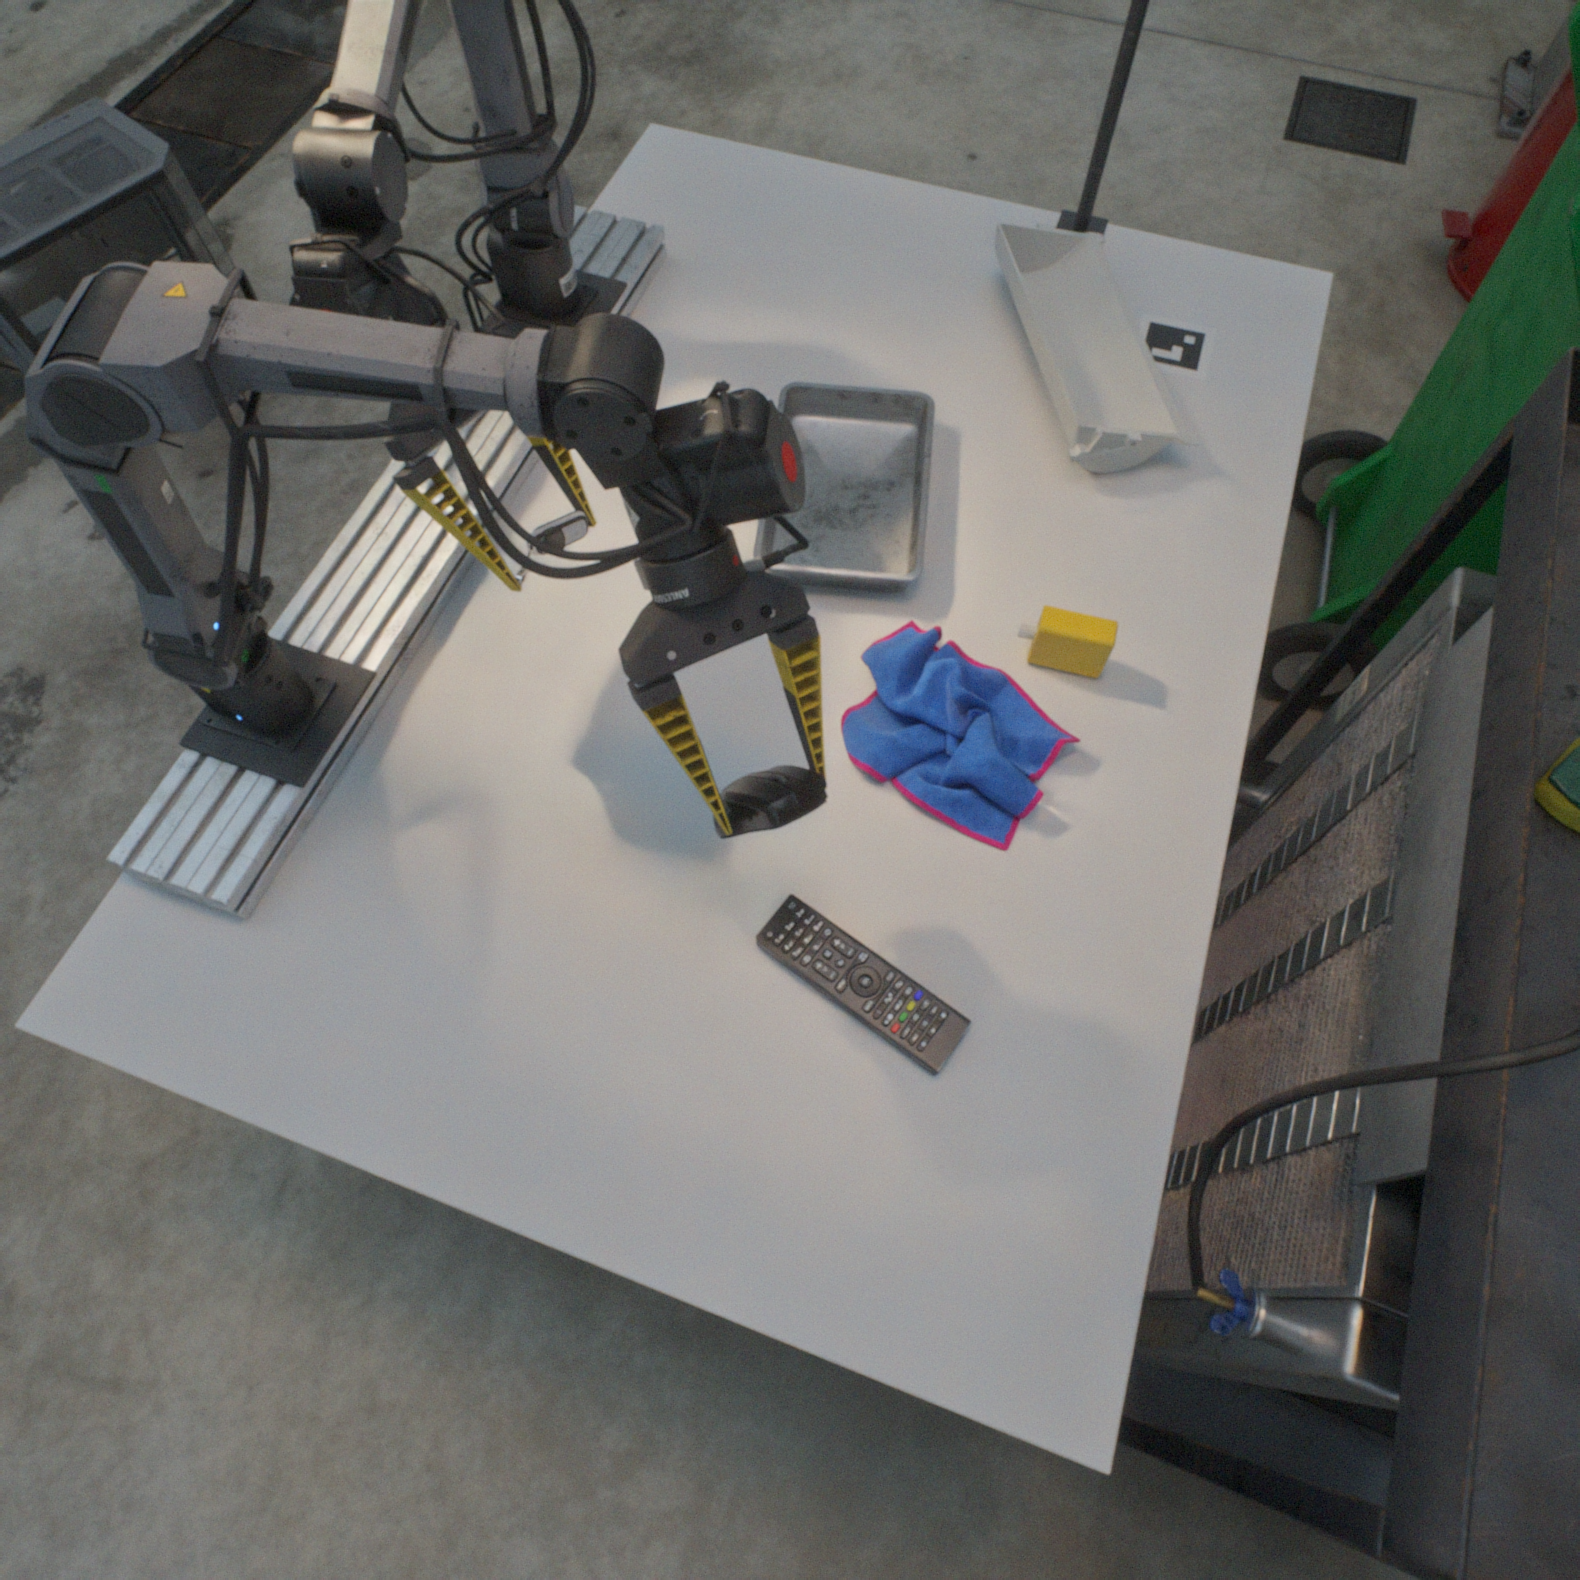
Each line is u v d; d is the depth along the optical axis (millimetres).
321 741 910
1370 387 2167
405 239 2386
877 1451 1313
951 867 905
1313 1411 1140
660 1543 1270
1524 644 755
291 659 950
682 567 626
